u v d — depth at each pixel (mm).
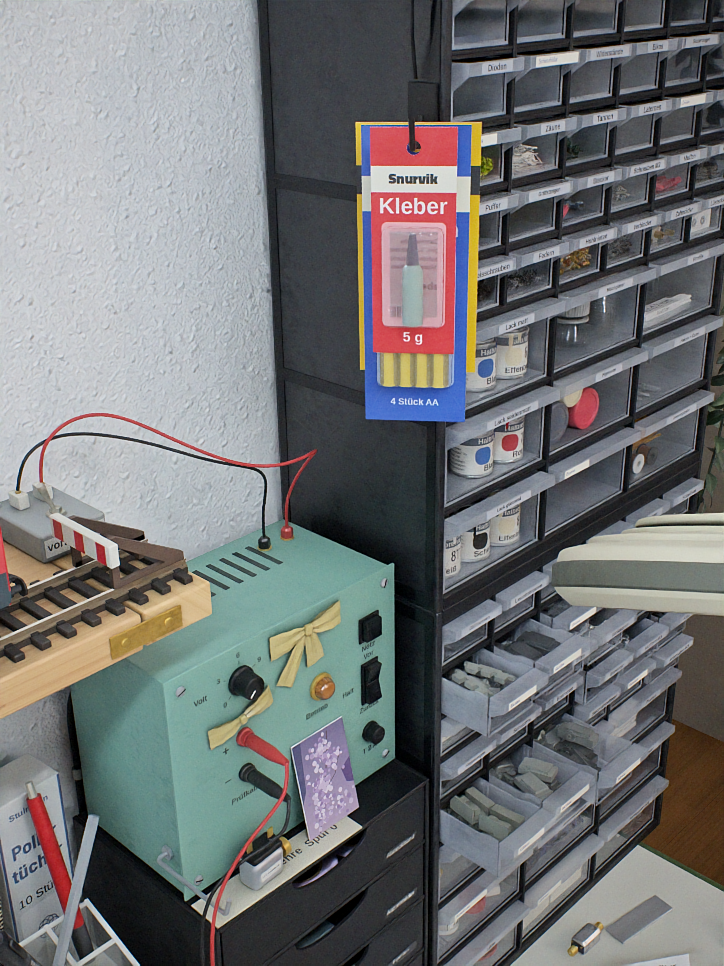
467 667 860
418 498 785
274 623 738
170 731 691
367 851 827
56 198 694
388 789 848
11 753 787
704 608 465
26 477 733
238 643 714
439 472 764
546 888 1045
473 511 800
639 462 986
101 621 604
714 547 462
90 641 593
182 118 742
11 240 680
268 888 758
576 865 1073
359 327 723
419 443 767
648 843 2251
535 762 941
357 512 834
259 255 821
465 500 796
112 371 758
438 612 810
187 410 813
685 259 902
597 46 752
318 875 826
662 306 953
